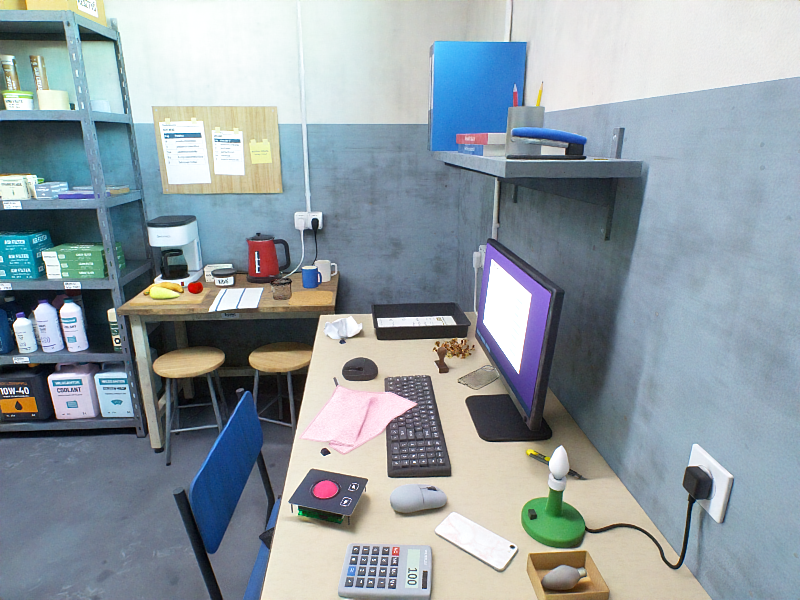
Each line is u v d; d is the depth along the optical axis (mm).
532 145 1034
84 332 2394
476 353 1656
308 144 2528
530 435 1177
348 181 2596
